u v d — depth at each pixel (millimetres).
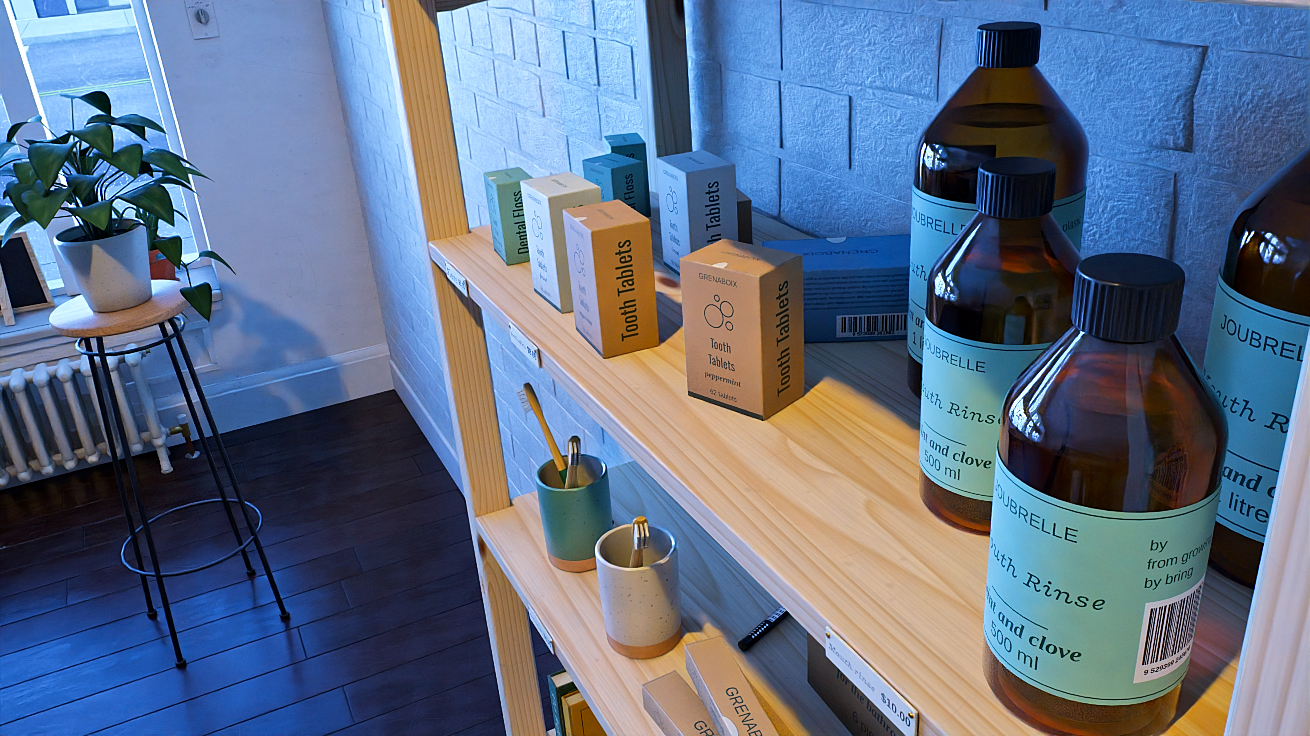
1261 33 546
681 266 642
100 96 2035
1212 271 604
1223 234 592
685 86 1091
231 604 2469
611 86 1302
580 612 997
